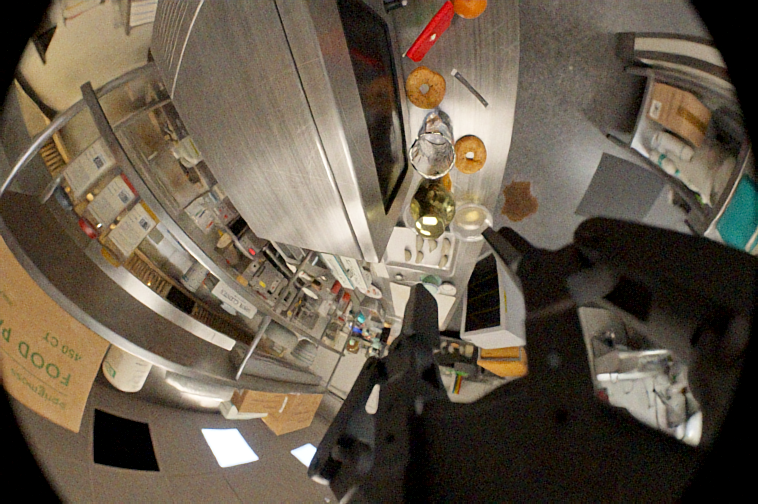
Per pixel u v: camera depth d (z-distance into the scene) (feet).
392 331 6.422
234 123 0.486
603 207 2.024
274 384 2.136
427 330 0.243
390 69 0.680
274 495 1.992
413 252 2.205
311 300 13.343
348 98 0.395
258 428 4.948
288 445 4.971
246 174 0.712
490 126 0.877
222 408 1.478
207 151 0.697
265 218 0.979
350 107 0.413
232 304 1.679
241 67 0.304
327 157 0.500
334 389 11.774
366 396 0.184
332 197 0.606
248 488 1.752
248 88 0.360
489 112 0.817
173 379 0.821
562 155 2.146
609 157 1.383
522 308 3.757
